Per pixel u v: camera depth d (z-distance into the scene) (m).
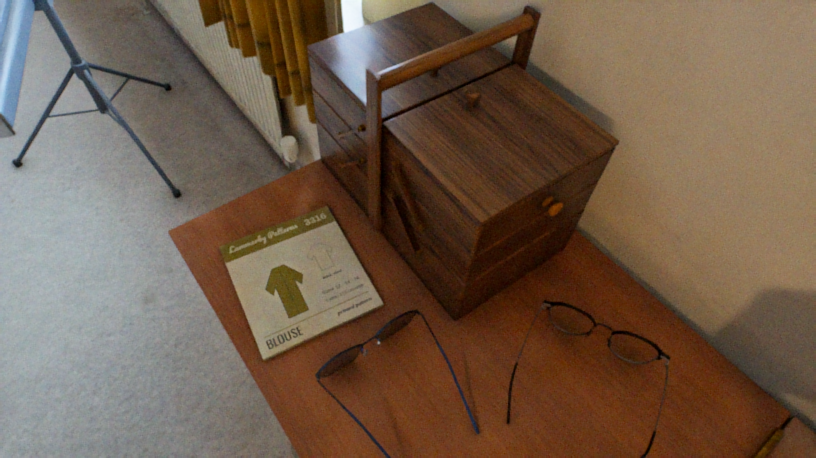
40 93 1.967
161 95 1.987
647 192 0.597
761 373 0.586
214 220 0.685
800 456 0.527
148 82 1.870
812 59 0.407
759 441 0.536
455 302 0.578
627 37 0.526
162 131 1.866
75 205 1.644
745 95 0.460
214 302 0.610
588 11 0.549
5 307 1.419
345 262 0.644
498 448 0.521
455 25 0.643
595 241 0.707
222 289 0.621
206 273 0.634
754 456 0.523
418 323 0.603
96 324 1.397
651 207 0.602
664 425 0.542
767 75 0.438
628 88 0.553
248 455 1.209
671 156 0.549
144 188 1.698
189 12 1.698
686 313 0.635
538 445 0.524
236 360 1.349
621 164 0.608
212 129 1.882
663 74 0.513
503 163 0.497
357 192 0.685
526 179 0.486
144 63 2.105
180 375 1.320
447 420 0.536
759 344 0.570
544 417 0.542
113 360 1.338
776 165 0.466
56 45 2.156
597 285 0.644
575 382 0.566
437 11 0.661
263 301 0.607
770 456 0.526
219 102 1.975
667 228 0.598
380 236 0.678
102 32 2.225
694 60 0.482
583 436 0.532
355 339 0.588
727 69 0.462
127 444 1.215
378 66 0.585
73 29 2.230
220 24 1.487
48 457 1.192
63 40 1.462
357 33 0.624
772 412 0.555
